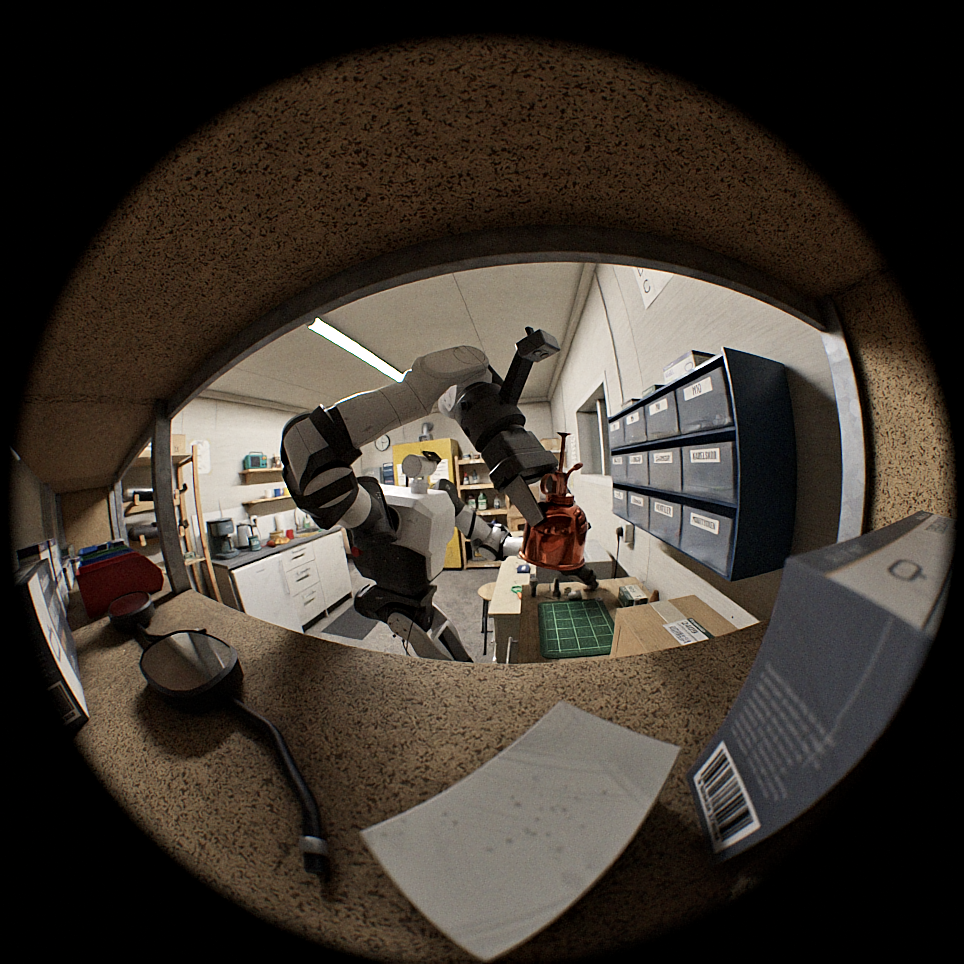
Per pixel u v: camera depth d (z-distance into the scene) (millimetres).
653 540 820
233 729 82
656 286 500
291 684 145
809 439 187
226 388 1570
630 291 665
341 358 1772
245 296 135
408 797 74
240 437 1923
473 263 147
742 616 343
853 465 91
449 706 144
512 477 323
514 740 113
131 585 173
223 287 108
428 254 145
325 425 285
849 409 83
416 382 342
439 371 336
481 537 1021
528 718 129
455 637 882
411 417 363
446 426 3925
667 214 86
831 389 121
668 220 92
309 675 160
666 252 114
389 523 632
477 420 356
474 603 2725
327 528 371
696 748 71
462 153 62
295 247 109
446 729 123
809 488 197
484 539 1024
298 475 291
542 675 168
